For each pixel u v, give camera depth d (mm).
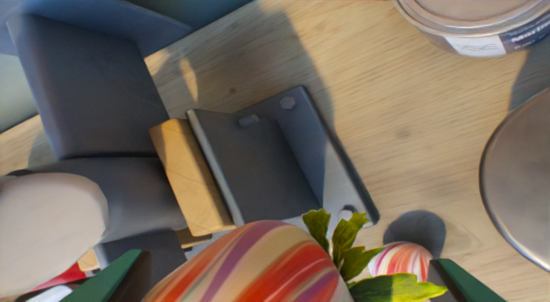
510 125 251
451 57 363
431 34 312
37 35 322
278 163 370
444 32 297
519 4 284
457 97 360
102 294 89
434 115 366
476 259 349
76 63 337
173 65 476
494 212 252
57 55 326
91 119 320
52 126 304
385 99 383
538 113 245
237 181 311
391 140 379
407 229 371
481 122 352
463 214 354
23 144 566
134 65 390
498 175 252
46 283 430
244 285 87
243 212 298
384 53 385
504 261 341
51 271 192
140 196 289
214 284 88
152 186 300
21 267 200
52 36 332
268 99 415
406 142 374
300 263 90
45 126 308
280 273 88
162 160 310
